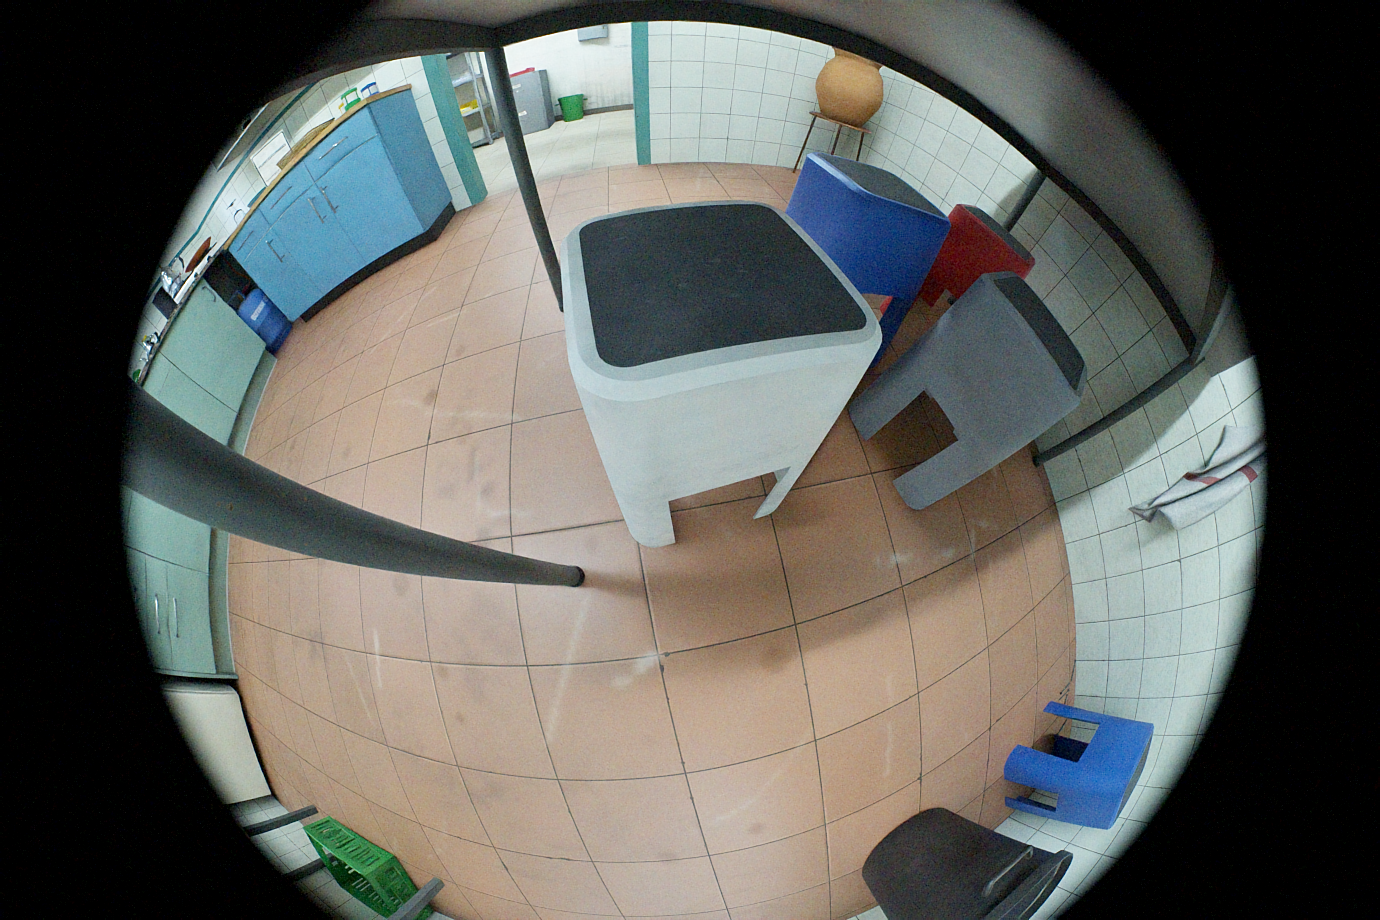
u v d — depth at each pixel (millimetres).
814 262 227
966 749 405
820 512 600
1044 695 422
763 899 279
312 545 79
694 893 293
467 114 1279
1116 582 350
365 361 708
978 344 332
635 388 179
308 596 442
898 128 693
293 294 615
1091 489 479
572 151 1327
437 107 467
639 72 657
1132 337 236
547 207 991
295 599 427
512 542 556
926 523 599
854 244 403
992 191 500
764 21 145
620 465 267
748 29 448
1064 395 230
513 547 553
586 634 509
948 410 434
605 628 515
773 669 500
